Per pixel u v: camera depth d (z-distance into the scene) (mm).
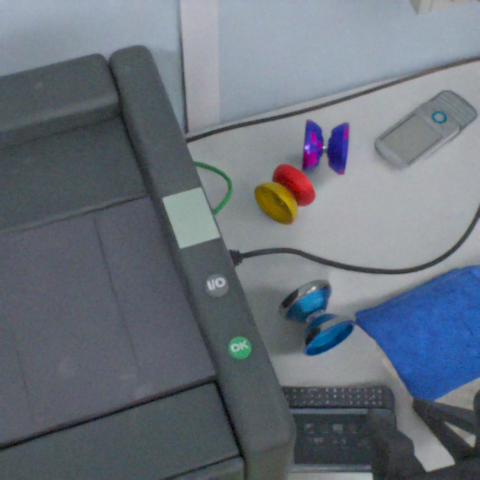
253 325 641
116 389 633
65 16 822
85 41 856
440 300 863
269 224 953
